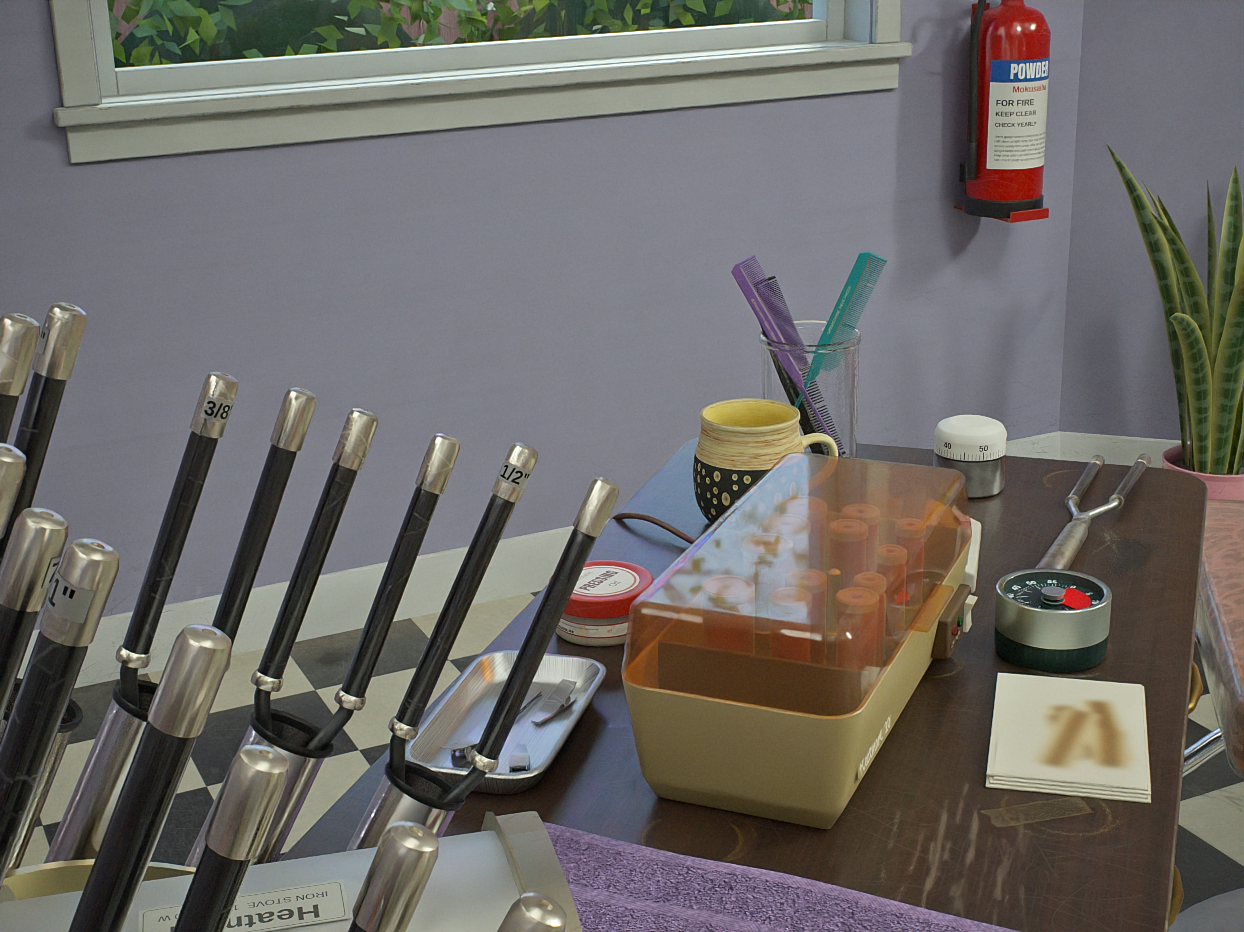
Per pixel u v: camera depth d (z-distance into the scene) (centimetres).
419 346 302.7
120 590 291.7
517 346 310.9
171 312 282.2
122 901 37.4
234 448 293.3
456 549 316.6
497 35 554.8
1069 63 346.0
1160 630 124.8
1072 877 95.0
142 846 37.1
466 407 309.9
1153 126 346.4
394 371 302.0
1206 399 323.0
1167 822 100.1
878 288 341.4
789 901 91.5
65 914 53.2
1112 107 347.8
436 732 110.4
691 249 320.7
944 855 97.4
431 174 294.8
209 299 284.3
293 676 293.5
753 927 89.5
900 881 95.1
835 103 325.2
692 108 312.6
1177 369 333.2
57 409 54.3
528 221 305.0
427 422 307.4
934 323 349.7
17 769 38.8
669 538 144.2
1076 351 365.5
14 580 39.4
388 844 35.0
